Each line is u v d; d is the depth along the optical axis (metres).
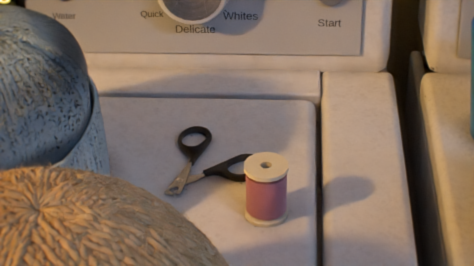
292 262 0.651
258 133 0.779
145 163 0.746
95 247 0.460
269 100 0.820
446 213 0.702
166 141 0.770
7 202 0.477
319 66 0.862
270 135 0.776
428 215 0.792
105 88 0.841
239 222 0.687
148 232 0.484
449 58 0.853
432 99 0.823
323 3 0.827
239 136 0.775
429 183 0.791
